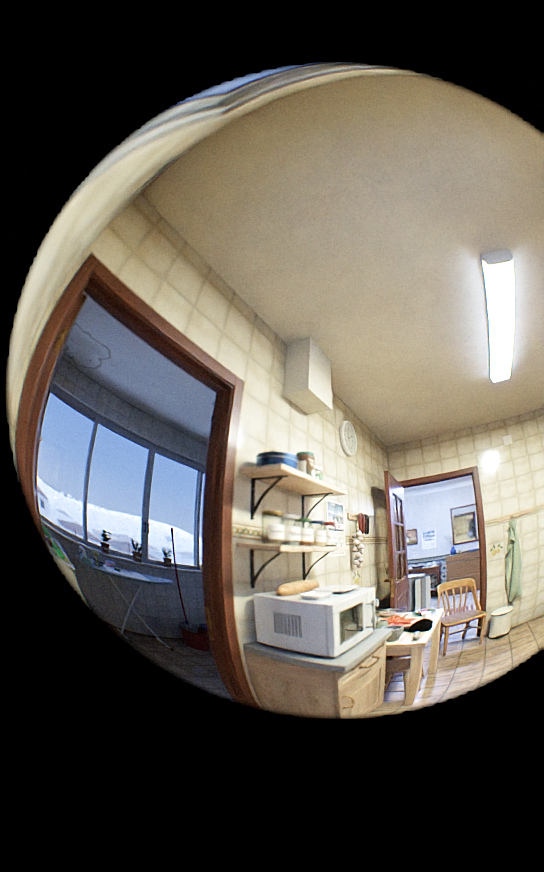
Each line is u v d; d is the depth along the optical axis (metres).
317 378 1.760
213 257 1.240
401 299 1.546
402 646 1.022
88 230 0.353
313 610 0.838
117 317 0.830
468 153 0.762
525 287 1.395
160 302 0.960
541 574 1.966
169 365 1.973
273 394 1.589
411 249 1.258
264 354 1.594
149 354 1.839
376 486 2.818
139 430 2.513
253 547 0.991
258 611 0.902
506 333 1.653
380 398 2.491
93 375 1.999
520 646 1.071
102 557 1.528
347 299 1.546
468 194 0.955
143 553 2.086
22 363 0.315
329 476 1.958
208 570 0.893
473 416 2.896
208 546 0.944
